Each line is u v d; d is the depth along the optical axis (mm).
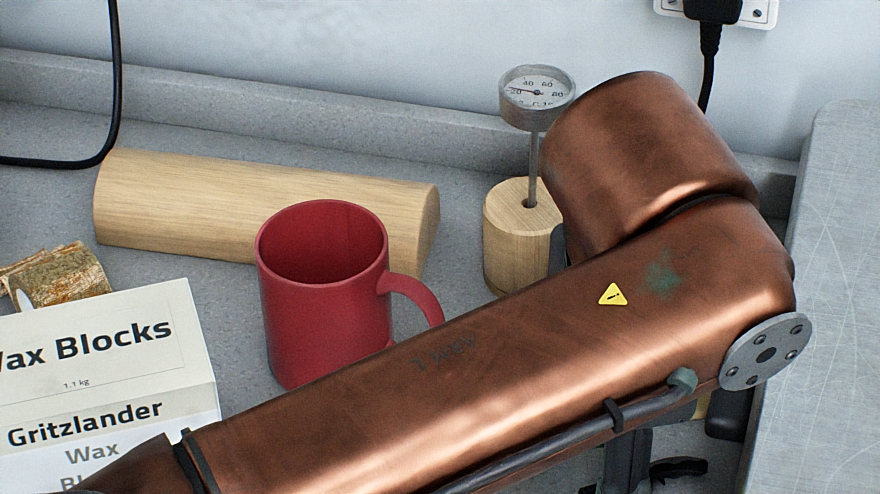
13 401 953
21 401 953
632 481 911
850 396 862
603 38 1206
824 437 842
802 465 829
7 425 940
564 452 712
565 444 694
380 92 1289
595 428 697
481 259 1202
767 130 1218
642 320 707
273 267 1107
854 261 937
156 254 1213
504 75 1093
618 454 898
